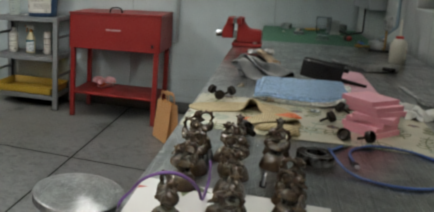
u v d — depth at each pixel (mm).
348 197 639
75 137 3486
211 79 1414
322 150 778
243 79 1416
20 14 4431
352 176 709
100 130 3647
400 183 679
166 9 3989
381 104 875
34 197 1434
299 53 1929
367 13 3004
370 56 1875
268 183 691
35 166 2949
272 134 740
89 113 4100
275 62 1603
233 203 578
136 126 3745
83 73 4444
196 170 720
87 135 3531
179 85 4062
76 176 1579
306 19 3520
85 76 4441
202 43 3909
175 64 4043
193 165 666
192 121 786
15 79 4756
